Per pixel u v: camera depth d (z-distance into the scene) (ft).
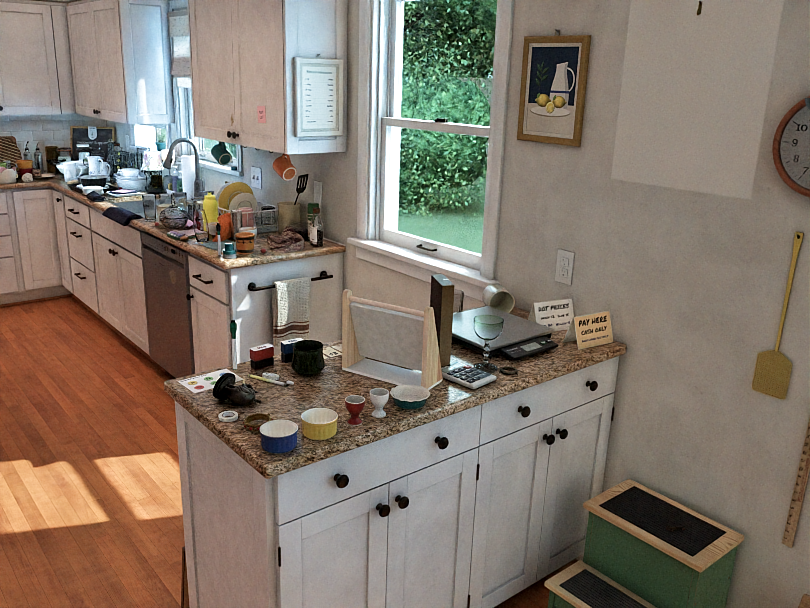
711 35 6.653
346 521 6.018
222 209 12.608
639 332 7.786
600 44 7.569
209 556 6.703
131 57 15.268
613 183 7.729
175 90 15.868
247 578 6.081
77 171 17.841
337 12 10.663
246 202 12.919
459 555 7.074
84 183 16.101
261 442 5.466
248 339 11.181
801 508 6.730
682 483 7.680
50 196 17.546
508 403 6.961
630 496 7.643
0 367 14.184
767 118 6.392
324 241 12.086
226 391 6.170
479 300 9.619
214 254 11.002
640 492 7.719
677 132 7.071
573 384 7.581
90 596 8.123
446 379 6.839
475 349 7.487
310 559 5.867
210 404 6.167
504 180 8.924
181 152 16.263
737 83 6.544
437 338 7.132
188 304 12.014
